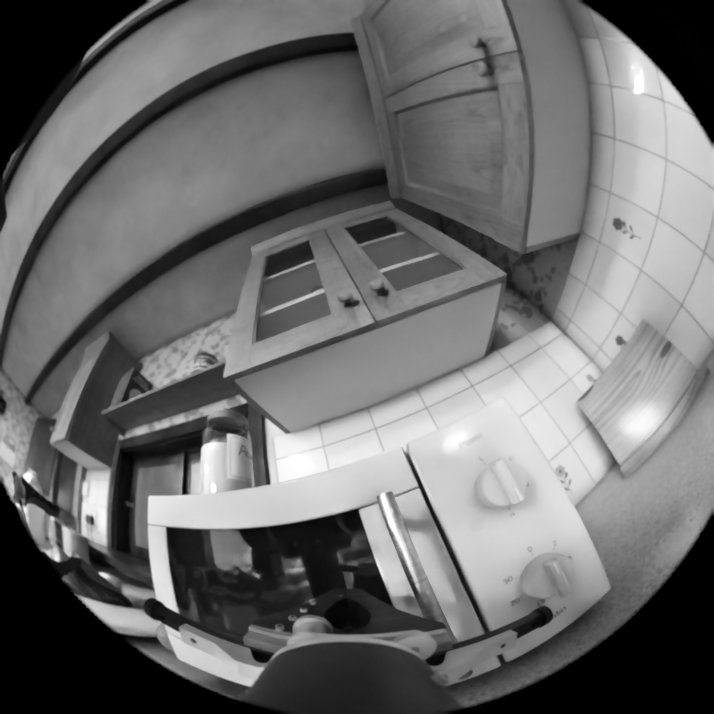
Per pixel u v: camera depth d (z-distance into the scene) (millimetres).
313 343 440
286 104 647
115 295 788
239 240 985
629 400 290
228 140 670
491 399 572
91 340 887
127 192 586
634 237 281
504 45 143
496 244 880
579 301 548
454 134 444
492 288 488
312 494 170
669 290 214
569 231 445
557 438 433
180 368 963
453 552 115
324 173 912
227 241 965
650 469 133
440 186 636
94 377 649
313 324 481
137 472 619
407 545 101
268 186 872
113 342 857
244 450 294
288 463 556
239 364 439
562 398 502
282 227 1019
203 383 690
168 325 1103
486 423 185
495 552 103
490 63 204
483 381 618
